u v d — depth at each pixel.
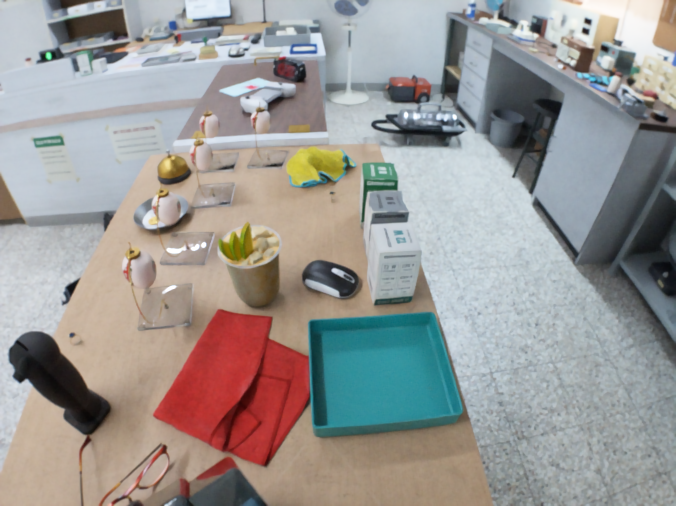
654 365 1.397
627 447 1.134
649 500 0.961
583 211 1.805
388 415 0.473
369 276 0.639
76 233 2.117
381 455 0.434
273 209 0.822
